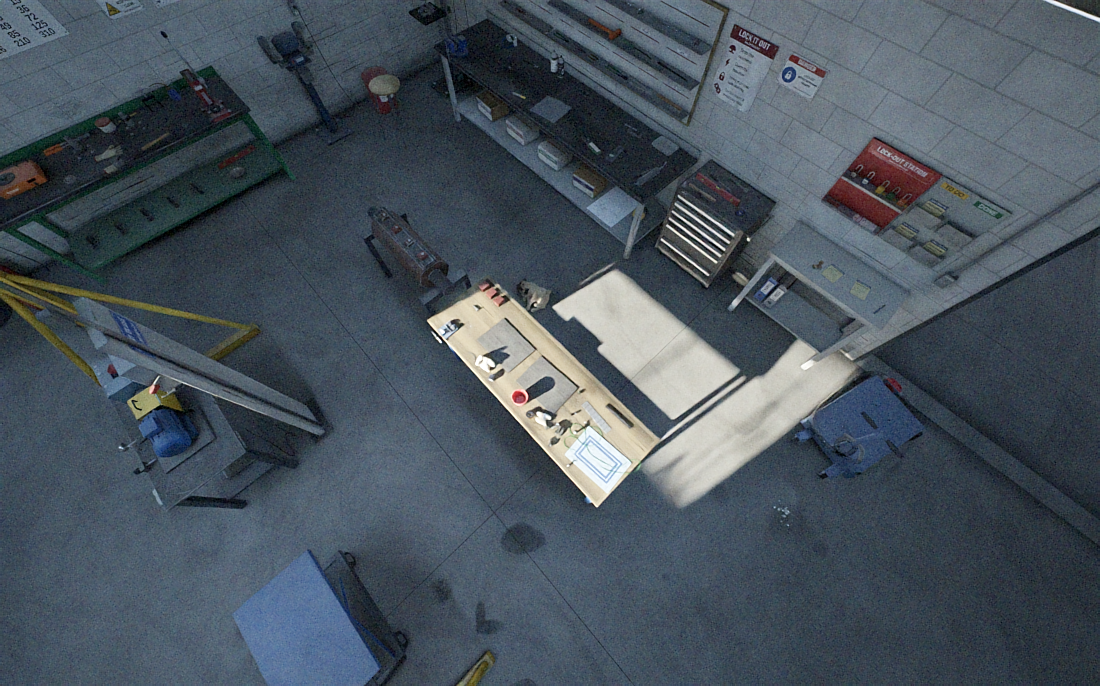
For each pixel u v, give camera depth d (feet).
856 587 9.981
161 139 12.112
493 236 14.424
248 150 15.213
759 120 9.992
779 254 10.372
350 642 7.732
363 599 9.300
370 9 15.349
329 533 10.396
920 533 10.498
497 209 14.947
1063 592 9.969
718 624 9.641
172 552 10.190
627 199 14.331
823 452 10.879
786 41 8.539
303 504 10.680
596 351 12.584
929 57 7.119
